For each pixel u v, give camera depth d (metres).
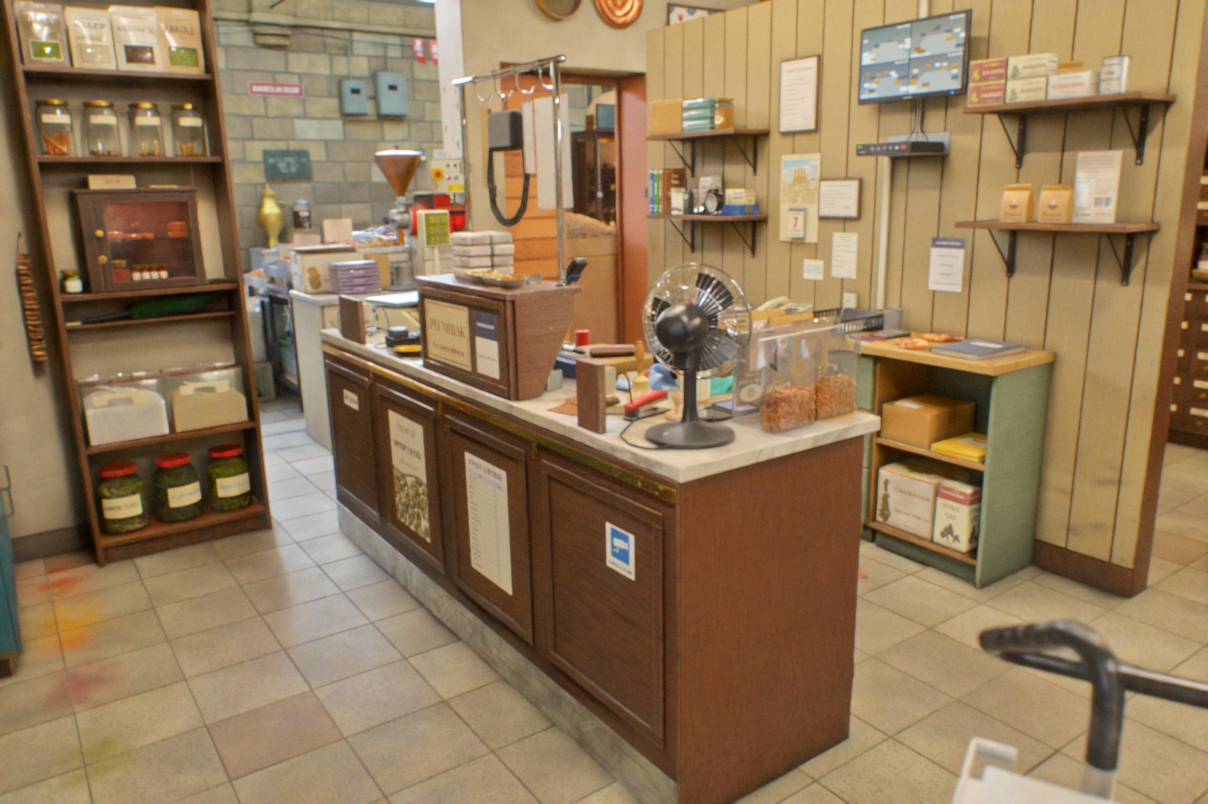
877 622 3.007
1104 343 3.073
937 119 3.467
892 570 3.404
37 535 3.652
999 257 3.343
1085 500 3.212
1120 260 2.988
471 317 2.539
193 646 2.934
